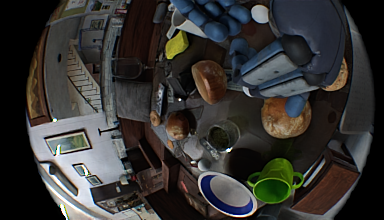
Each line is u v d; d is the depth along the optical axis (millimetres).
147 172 1367
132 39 789
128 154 1428
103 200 884
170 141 496
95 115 933
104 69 852
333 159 159
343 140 229
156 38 843
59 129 483
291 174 124
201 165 311
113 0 484
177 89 326
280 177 119
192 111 381
